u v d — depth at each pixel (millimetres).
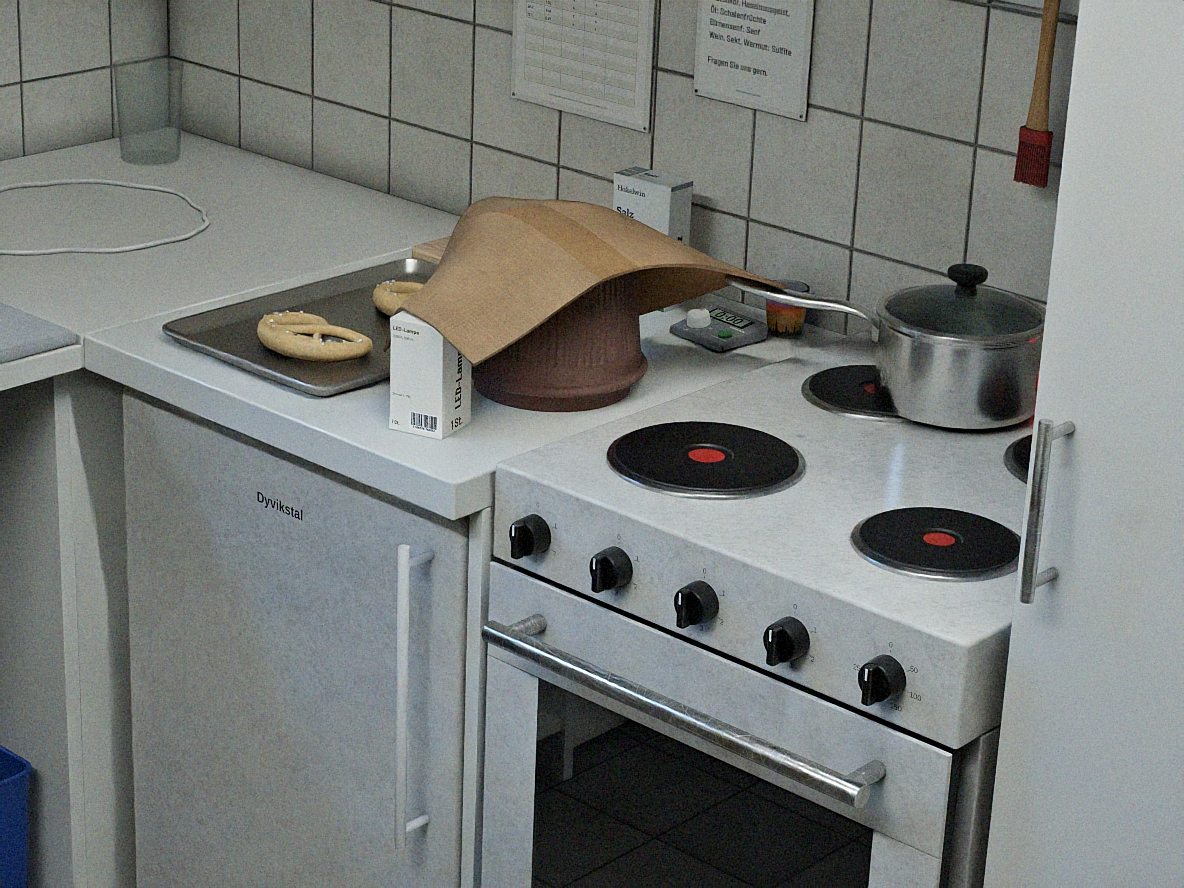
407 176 3341
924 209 2793
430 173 3310
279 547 2727
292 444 2604
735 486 2418
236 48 3512
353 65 3359
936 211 2782
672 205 2910
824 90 2845
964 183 2748
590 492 2411
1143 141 1942
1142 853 2106
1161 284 1962
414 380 2544
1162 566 2024
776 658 2245
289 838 2844
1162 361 1978
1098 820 2129
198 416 2770
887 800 2228
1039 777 2160
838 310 2667
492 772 2580
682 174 3017
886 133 2802
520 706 2526
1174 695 2047
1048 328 2042
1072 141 1985
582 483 2431
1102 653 2084
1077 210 1997
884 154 2811
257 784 2861
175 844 3002
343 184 3403
